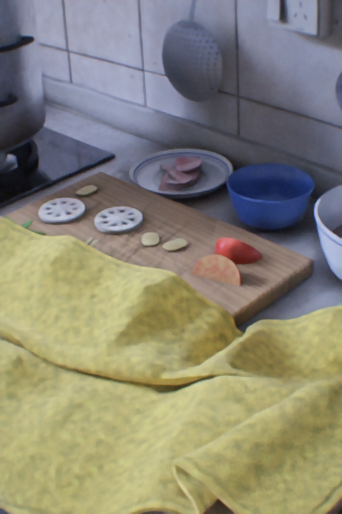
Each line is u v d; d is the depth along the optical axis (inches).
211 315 31.83
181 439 24.47
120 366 29.20
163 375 28.42
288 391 26.03
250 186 41.53
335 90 37.20
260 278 34.54
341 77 36.89
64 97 55.59
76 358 30.32
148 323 31.13
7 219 37.87
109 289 33.06
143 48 48.33
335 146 40.52
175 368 29.06
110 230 38.45
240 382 26.53
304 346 30.94
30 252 35.97
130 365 29.06
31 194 44.66
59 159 47.94
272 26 38.79
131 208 40.18
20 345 31.71
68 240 35.28
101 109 52.96
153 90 49.29
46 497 25.07
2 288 35.04
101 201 41.54
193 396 26.80
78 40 52.82
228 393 26.16
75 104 54.95
